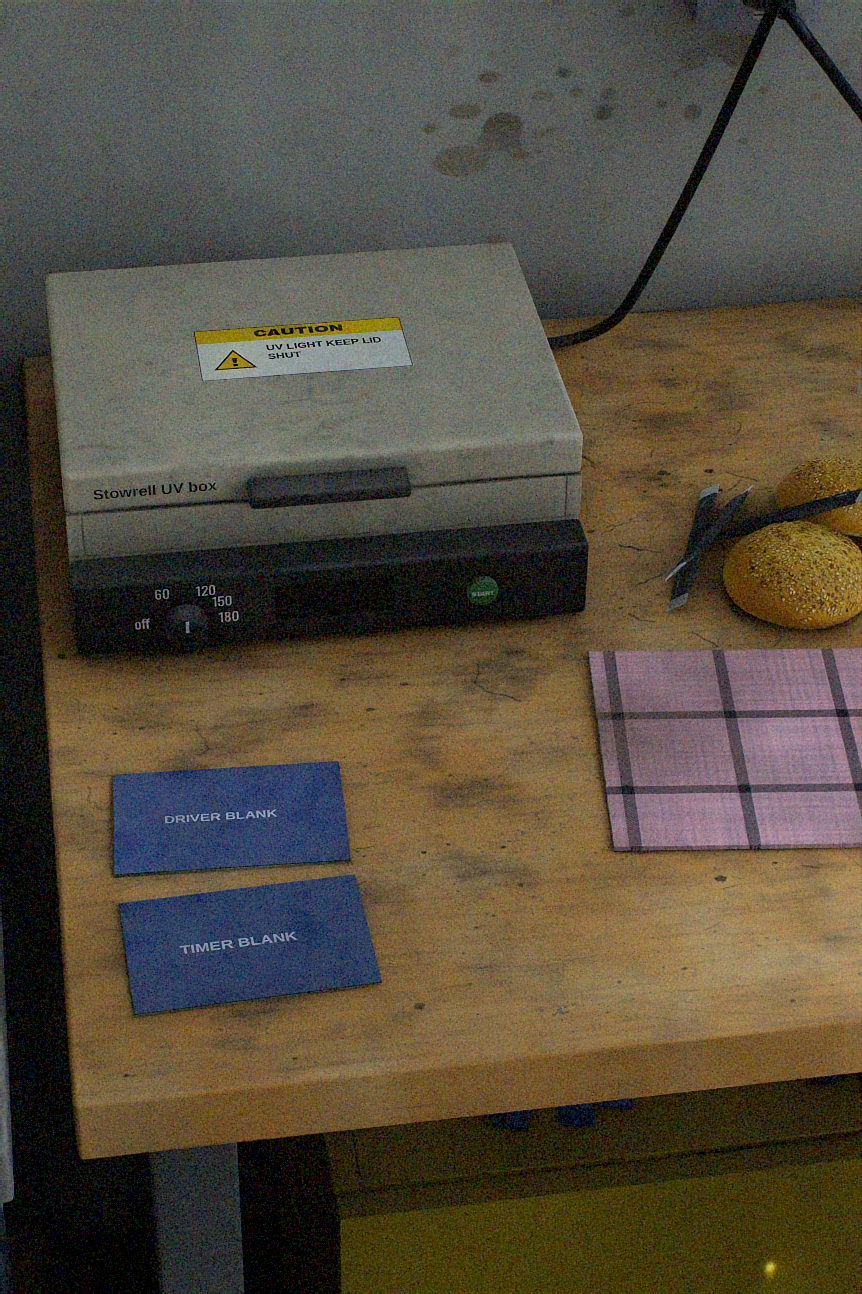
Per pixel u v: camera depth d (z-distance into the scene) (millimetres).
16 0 1419
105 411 1322
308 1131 1120
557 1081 1126
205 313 1399
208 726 1283
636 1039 1121
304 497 1285
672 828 1223
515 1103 1130
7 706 1712
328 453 1295
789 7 1384
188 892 1190
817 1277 1499
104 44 1443
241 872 1201
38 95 1455
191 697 1301
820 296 1618
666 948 1165
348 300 1411
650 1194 1430
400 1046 1116
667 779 1251
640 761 1261
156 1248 1216
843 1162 1439
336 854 1208
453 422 1317
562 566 1327
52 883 1813
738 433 1495
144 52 1449
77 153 1480
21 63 1442
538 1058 1115
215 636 1320
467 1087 1119
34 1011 1885
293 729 1282
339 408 1326
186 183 1502
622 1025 1127
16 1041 1816
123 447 1296
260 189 1512
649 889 1195
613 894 1192
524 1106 1132
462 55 1481
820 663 1323
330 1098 1110
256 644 1335
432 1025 1126
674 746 1270
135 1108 1095
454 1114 1128
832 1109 1463
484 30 1473
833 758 1264
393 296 1415
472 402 1332
